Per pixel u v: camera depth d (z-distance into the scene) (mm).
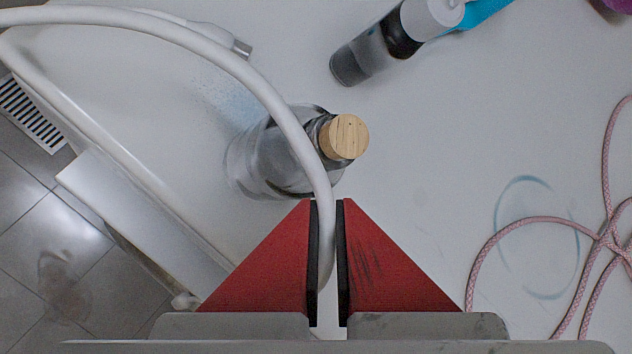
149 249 282
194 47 91
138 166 201
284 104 92
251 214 224
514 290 307
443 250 280
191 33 91
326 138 135
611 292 358
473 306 289
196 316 71
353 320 71
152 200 235
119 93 199
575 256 340
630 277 368
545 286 322
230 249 219
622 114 381
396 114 270
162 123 207
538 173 326
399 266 86
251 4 231
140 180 206
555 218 324
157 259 284
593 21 369
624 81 385
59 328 1025
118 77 199
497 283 300
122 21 94
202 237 222
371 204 257
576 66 355
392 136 267
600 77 369
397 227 265
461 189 290
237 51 216
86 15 96
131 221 278
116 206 275
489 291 296
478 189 297
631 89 389
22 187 1009
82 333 1046
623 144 379
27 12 102
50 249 1026
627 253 357
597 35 371
